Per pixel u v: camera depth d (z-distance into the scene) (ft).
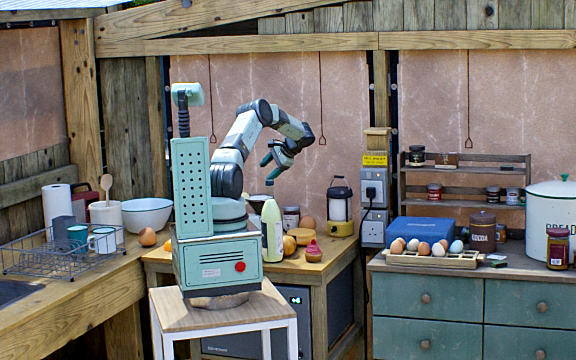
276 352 10.144
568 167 10.455
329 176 11.645
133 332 10.831
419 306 9.753
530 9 10.115
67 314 9.167
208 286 8.519
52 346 8.918
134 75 12.349
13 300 8.963
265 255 10.038
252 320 8.362
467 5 10.383
